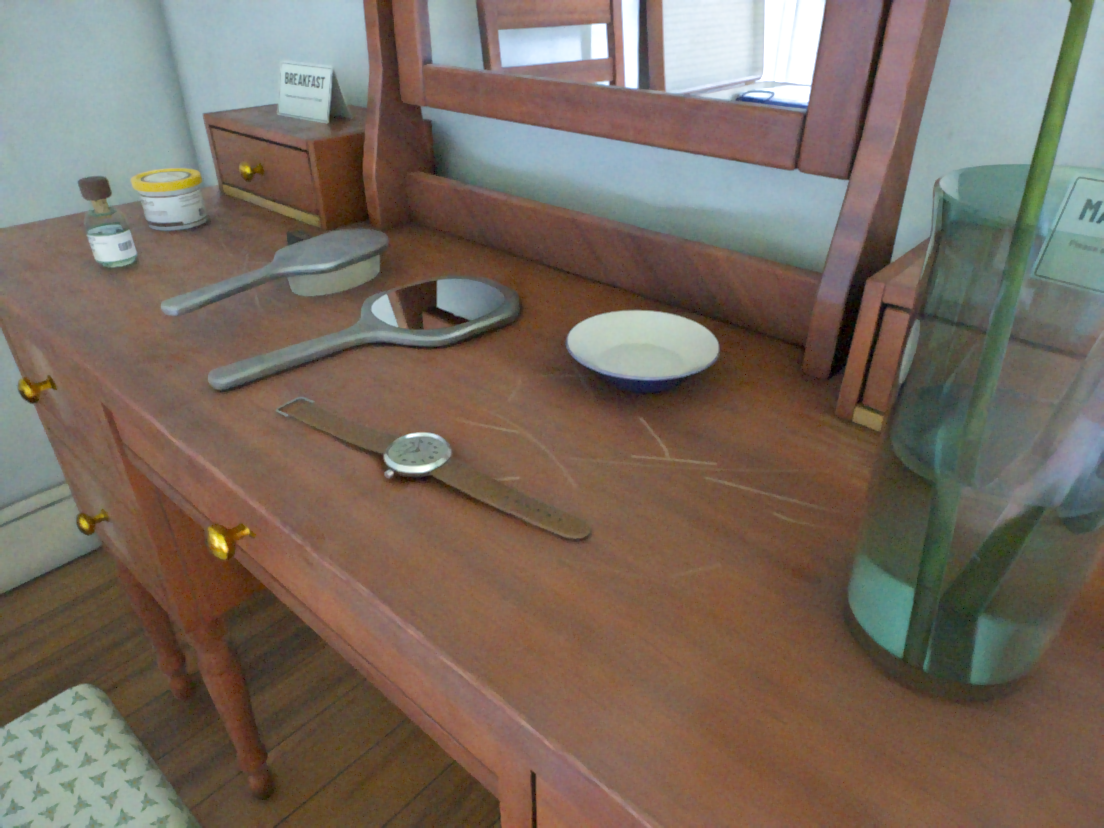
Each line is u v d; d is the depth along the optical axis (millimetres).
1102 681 304
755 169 645
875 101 451
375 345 569
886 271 442
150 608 1049
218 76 1193
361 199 829
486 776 410
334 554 368
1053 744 280
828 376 519
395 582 352
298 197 822
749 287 577
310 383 518
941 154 544
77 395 705
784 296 560
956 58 514
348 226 825
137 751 612
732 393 507
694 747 278
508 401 497
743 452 446
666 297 635
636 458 440
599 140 743
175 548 762
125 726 636
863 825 253
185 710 1145
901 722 288
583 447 450
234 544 501
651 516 394
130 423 512
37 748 606
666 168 704
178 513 751
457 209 772
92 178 677
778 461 438
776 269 558
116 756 601
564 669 309
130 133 1263
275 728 1118
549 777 290
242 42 1107
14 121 1139
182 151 1336
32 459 1328
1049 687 302
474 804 1018
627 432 465
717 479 423
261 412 484
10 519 1325
